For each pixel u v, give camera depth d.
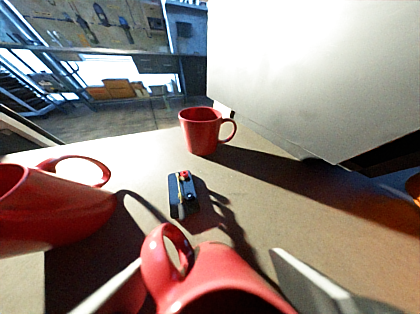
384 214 0.140
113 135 1.292
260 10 0.135
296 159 0.217
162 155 0.219
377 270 0.101
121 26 1.441
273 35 0.132
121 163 0.200
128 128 1.431
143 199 0.149
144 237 0.117
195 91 2.167
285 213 0.138
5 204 0.062
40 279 0.093
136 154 0.220
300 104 0.133
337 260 0.106
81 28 1.378
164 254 0.054
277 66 0.140
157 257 0.052
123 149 0.231
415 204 0.151
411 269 0.102
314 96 0.118
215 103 0.416
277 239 0.118
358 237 0.120
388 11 0.071
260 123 0.200
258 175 0.184
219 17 0.197
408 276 0.099
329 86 0.106
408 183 0.122
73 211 0.093
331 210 0.142
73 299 0.086
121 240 0.115
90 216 0.108
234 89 0.230
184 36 1.775
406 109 0.077
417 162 0.099
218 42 0.222
